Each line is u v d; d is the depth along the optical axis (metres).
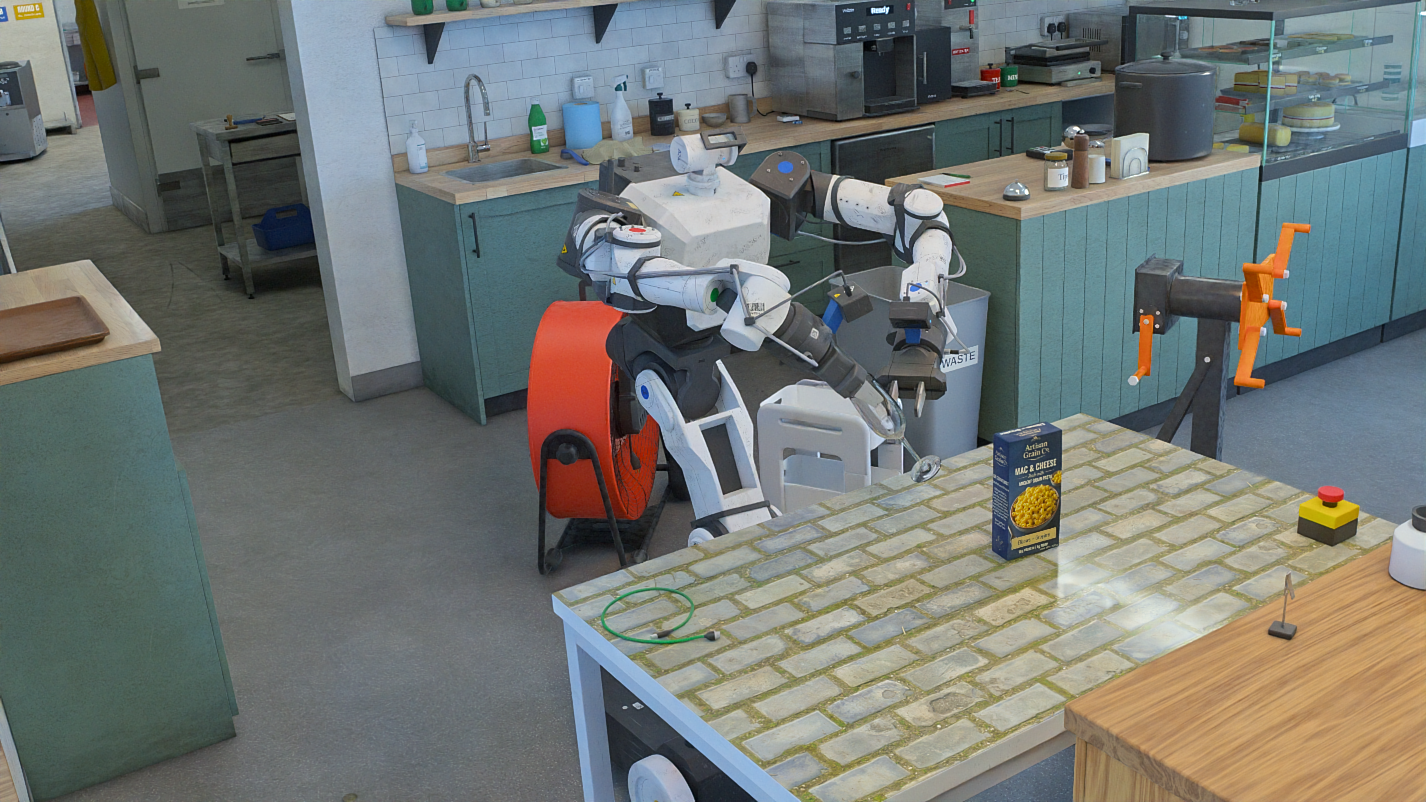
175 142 8.895
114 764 3.077
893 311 2.260
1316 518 2.160
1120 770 1.525
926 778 1.656
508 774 3.019
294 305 6.995
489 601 3.801
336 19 5.040
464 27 5.308
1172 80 4.421
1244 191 4.589
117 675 3.027
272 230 7.297
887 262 5.976
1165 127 4.479
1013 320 4.179
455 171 5.264
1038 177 4.430
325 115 5.115
